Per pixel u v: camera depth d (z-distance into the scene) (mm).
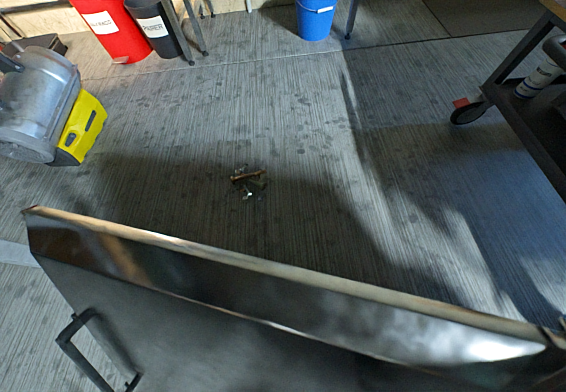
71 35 1775
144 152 1079
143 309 229
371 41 1342
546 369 162
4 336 737
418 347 161
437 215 793
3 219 967
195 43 1530
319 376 202
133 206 935
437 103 1050
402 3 1522
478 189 825
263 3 1663
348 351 169
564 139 679
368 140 984
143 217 905
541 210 766
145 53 1490
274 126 1080
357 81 1180
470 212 787
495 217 770
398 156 928
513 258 703
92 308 267
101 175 1035
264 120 1106
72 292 257
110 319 269
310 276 191
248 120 1117
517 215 766
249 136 1064
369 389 190
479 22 1321
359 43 1344
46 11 1660
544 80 706
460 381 153
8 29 1756
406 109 1051
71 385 654
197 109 1195
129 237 221
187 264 204
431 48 1254
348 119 1055
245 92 1225
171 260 207
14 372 684
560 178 621
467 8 1406
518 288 663
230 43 1486
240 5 1669
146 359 312
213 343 226
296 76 1249
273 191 905
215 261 200
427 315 166
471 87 1079
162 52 1427
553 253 699
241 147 1035
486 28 1287
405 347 163
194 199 923
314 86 1194
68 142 1001
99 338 320
